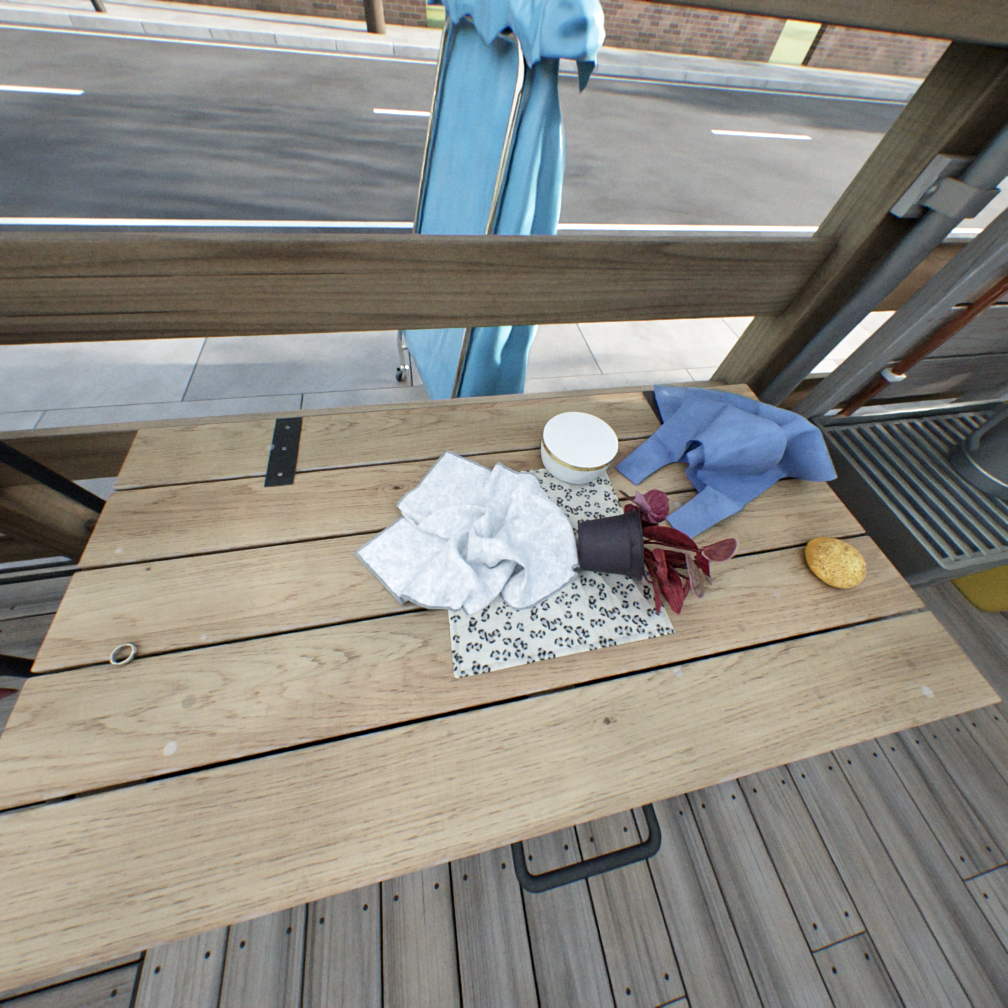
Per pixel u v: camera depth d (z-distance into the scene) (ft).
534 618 1.394
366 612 1.358
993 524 2.270
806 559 1.609
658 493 1.381
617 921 2.338
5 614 3.007
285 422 1.817
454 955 2.204
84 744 1.086
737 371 2.495
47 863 0.950
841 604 1.533
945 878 2.585
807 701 1.315
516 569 1.489
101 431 1.938
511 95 1.992
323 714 1.175
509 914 2.316
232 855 0.985
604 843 2.537
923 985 2.295
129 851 0.974
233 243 1.342
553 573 1.492
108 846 0.976
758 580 1.562
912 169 1.513
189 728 1.127
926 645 1.466
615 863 1.064
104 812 1.011
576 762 1.161
